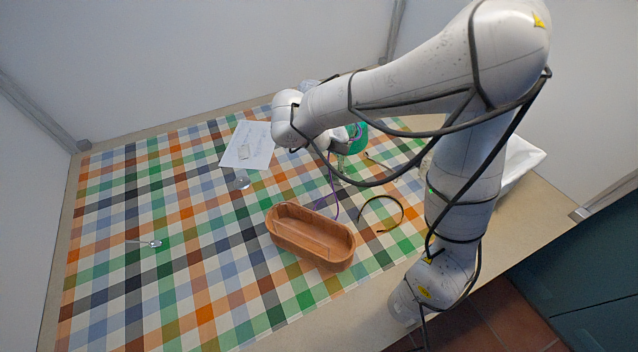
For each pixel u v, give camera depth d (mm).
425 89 250
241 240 856
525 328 1379
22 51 851
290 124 412
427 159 919
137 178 1028
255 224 892
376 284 763
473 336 1359
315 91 377
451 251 483
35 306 713
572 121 855
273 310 722
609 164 808
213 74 1180
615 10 685
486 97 220
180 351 665
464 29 208
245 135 1178
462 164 321
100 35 910
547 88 886
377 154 1093
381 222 891
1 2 759
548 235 853
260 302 736
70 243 857
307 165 1059
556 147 925
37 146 943
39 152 942
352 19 1294
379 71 280
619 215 919
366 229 875
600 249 1008
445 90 230
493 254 816
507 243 838
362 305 728
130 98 1096
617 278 989
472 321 1403
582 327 1178
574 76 810
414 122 1222
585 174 874
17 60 861
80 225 899
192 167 1061
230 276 783
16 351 626
